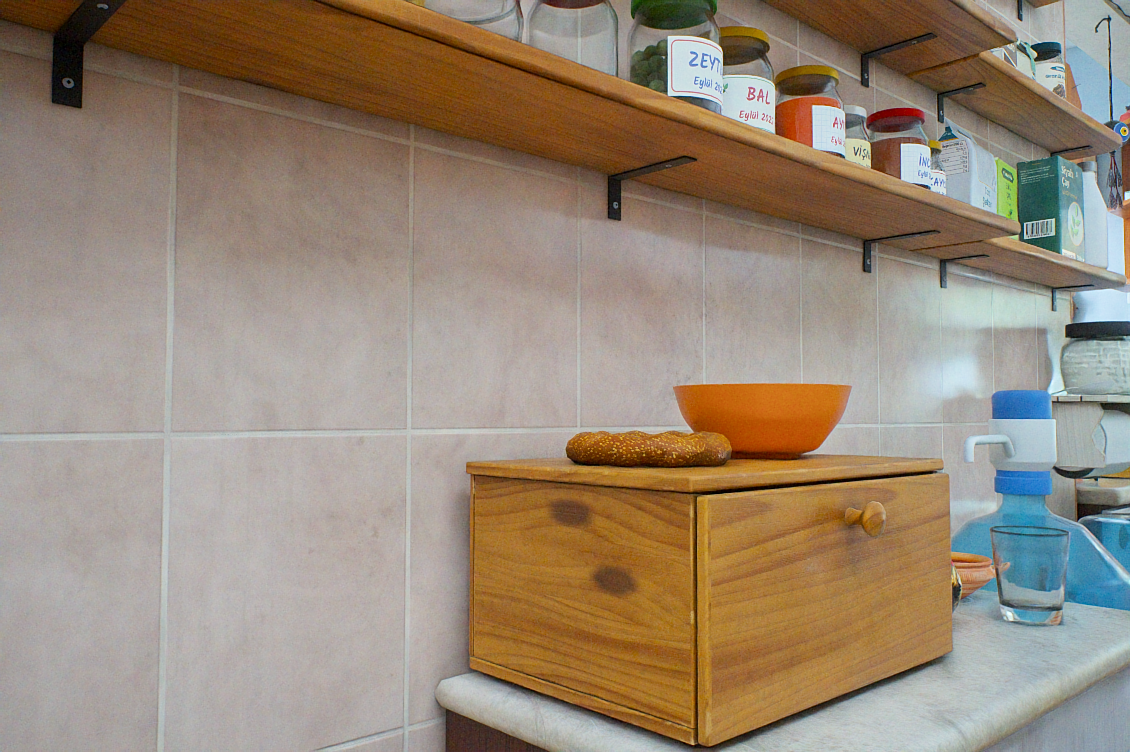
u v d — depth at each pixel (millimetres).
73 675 597
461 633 808
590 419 924
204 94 668
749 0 1136
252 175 691
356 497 742
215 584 662
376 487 755
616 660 658
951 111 1514
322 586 719
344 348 739
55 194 599
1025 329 1697
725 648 610
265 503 689
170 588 640
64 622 594
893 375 1352
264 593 687
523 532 739
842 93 1280
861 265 1299
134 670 623
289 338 707
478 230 836
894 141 1161
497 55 640
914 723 667
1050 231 1591
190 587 650
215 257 670
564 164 912
